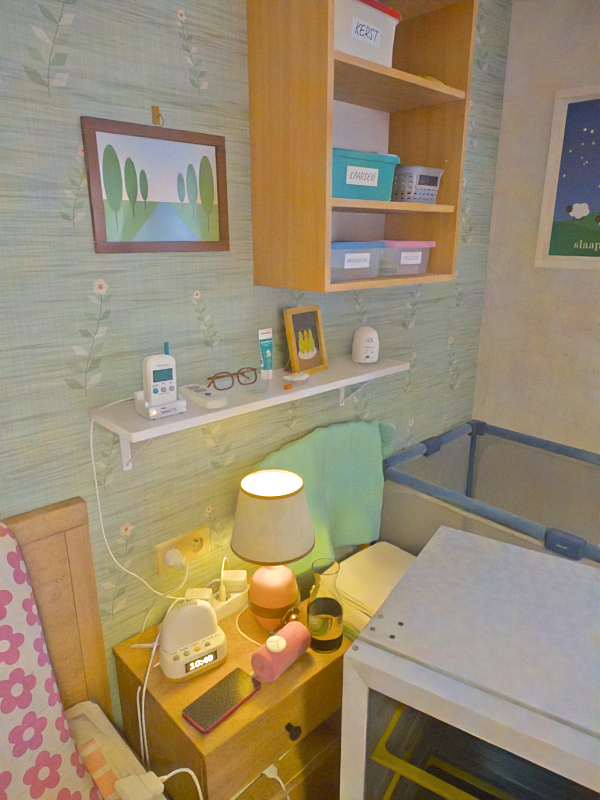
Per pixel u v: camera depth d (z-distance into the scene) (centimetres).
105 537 115.5
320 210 111.8
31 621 91.2
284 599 126.9
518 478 212.9
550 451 196.7
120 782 95.8
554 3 171.3
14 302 96.9
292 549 119.6
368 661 81.3
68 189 99.0
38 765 83.5
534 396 201.6
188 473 131.0
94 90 98.4
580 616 91.0
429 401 197.9
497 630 87.7
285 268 122.9
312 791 128.1
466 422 215.8
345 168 118.5
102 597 122.1
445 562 105.8
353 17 109.6
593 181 172.5
